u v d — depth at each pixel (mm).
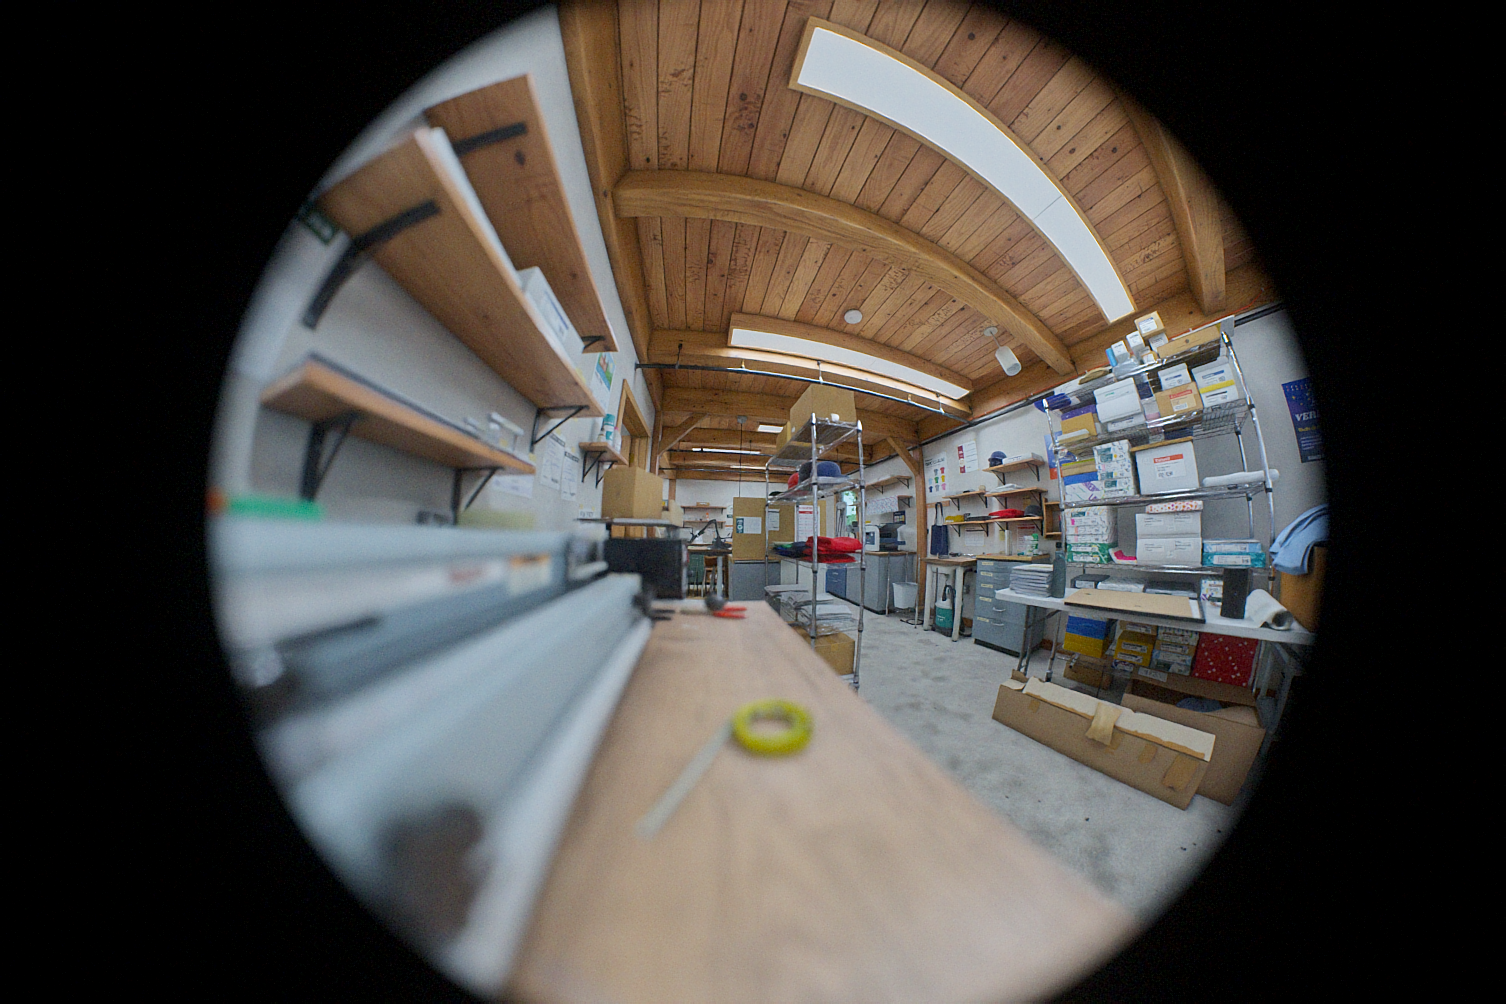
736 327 1705
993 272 988
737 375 2618
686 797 130
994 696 1240
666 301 1539
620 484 810
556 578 271
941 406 2510
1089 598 784
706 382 2736
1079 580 1096
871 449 4702
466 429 317
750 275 1360
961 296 1080
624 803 114
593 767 139
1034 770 593
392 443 196
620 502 806
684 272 1297
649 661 347
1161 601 469
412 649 73
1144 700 383
